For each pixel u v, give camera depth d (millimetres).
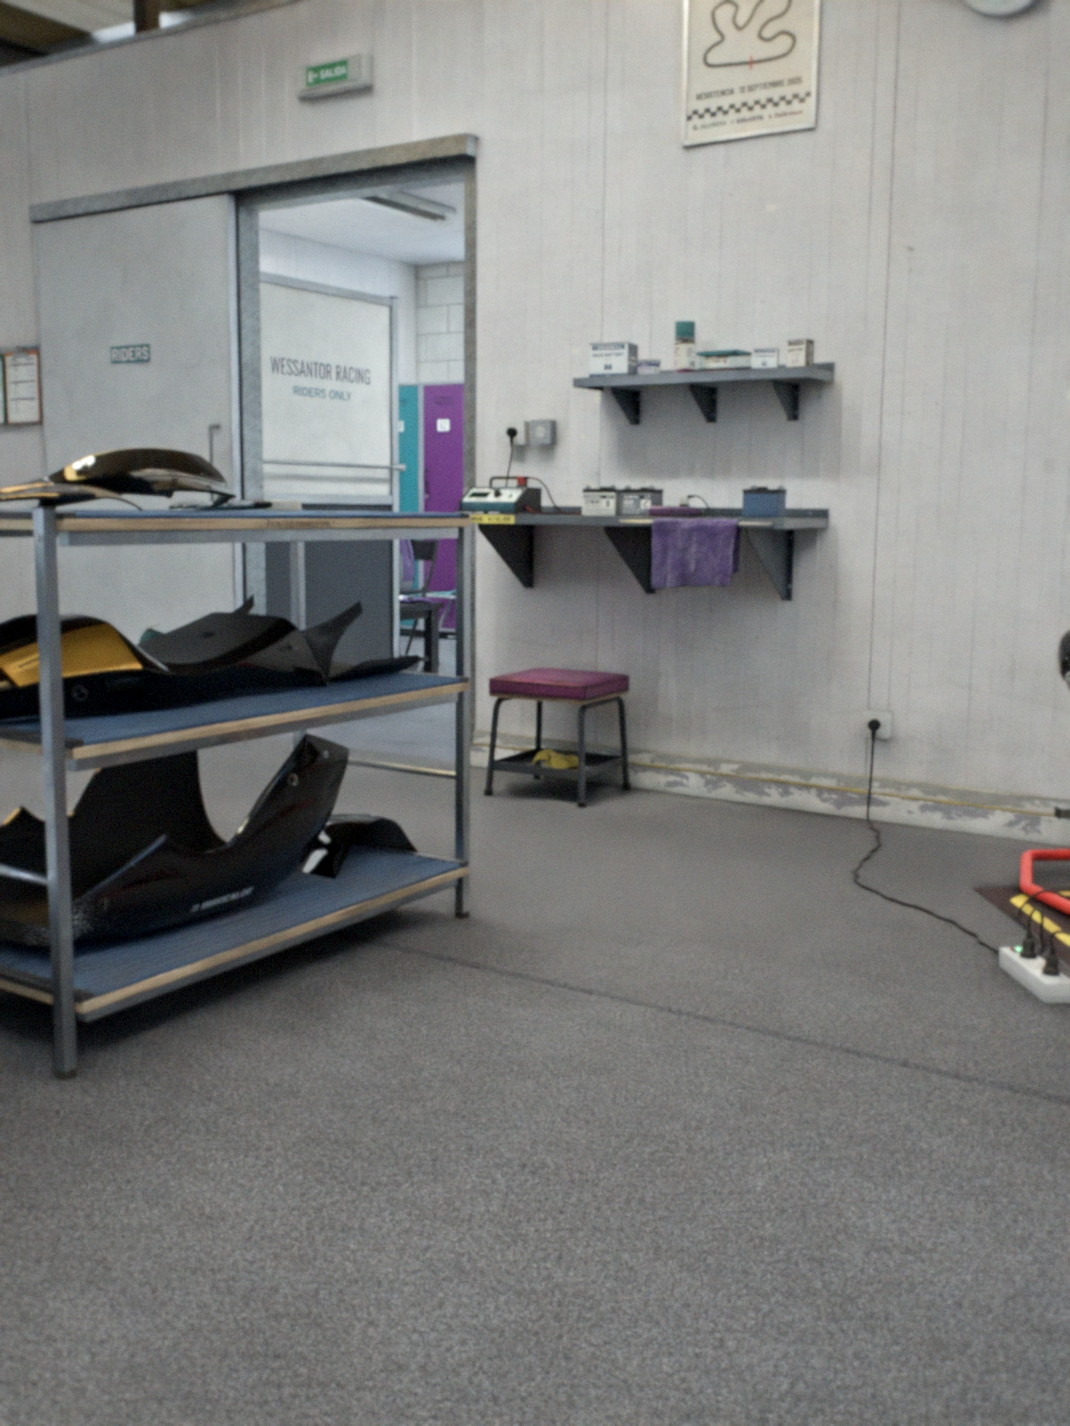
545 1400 1485
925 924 3209
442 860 3193
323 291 6071
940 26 3938
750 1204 1909
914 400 4100
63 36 9830
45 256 5993
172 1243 1792
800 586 4358
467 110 4827
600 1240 1811
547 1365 1546
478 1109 2200
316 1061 2382
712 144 4351
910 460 4127
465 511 3084
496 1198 1917
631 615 4700
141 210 5645
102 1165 2000
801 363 4156
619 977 2824
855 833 4105
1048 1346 1591
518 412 4855
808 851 3882
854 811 4313
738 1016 2615
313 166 5125
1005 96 3866
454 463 9669
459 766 3170
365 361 6357
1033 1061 2416
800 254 4237
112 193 5714
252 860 2662
